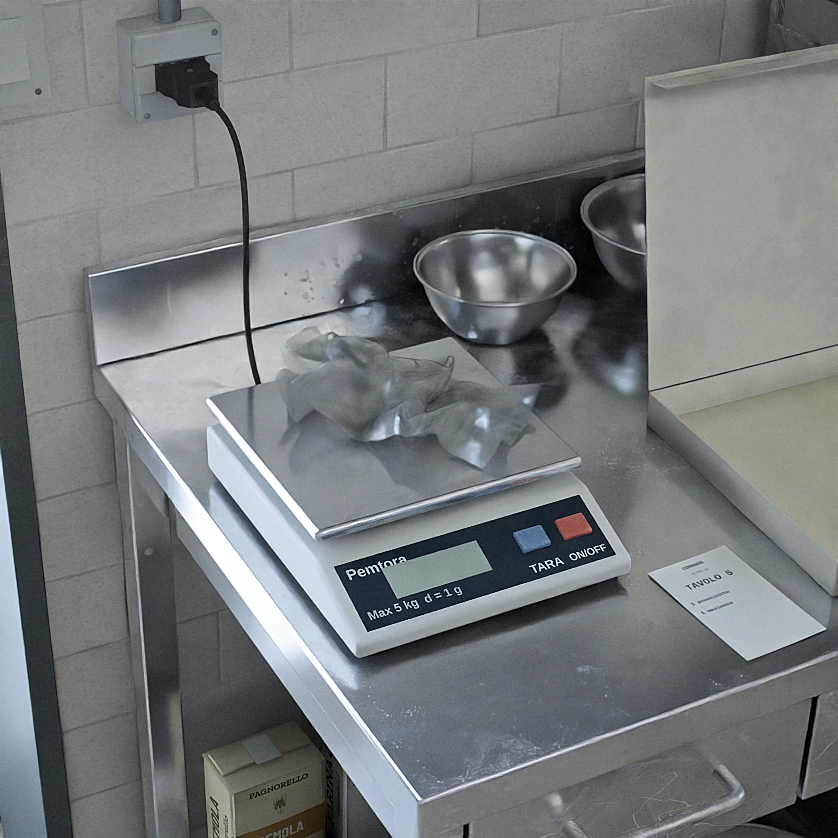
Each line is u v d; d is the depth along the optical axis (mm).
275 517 1561
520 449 1597
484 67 1932
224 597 1825
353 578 1499
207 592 2095
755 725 1524
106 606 2039
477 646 1500
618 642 1507
